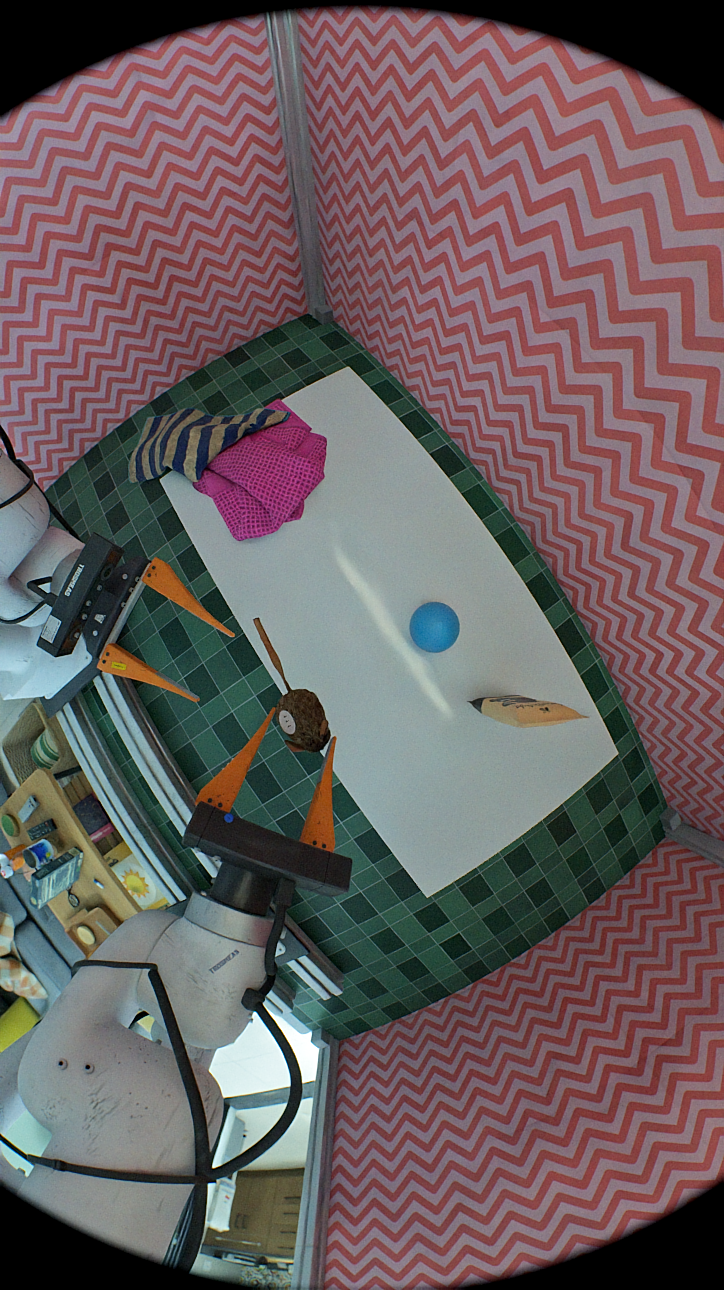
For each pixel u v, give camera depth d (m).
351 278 0.359
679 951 0.254
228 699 0.450
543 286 0.183
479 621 0.451
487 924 0.429
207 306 0.373
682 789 0.382
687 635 0.276
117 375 0.389
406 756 0.443
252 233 0.291
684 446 0.180
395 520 0.459
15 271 0.154
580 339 0.196
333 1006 0.422
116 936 0.153
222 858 0.188
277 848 0.195
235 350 0.480
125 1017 0.125
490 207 0.151
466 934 0.429
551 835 0.436
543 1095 0.192
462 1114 0.212
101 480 0.469
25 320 0.217
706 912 0.269
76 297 0.240
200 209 0.223
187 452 0.417
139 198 0.169
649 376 0.169
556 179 0.096
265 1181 0.867
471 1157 0.148
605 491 0.284
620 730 0.442
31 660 0.332
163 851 0.423
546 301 0.193
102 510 0.466
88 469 0.471
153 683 0.309
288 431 0.451
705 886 0.301
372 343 0.450
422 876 0.434
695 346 0.122
